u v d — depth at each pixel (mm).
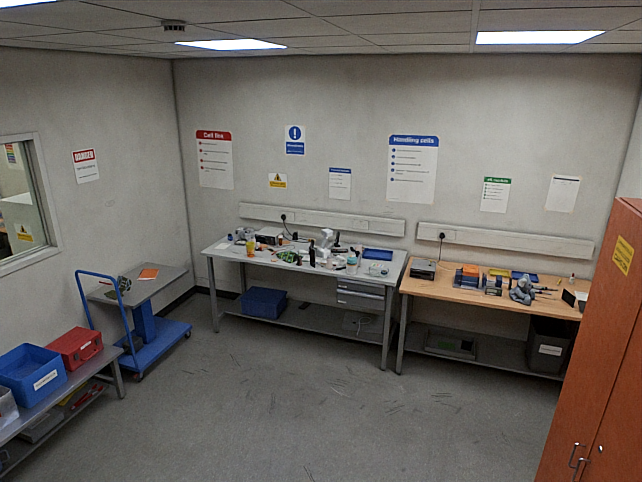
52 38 2173
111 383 3140
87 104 3113
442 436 2847
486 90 3115
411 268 3304
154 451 2709
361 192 3735
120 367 3528
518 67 2991
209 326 4157
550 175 3159
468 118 3225
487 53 3029
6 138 2557
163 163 4027
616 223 1505
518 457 2673
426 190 3528
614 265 1476
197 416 3012
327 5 1342
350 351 3780
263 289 4173
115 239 3558
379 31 1959
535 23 1623
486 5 1300
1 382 2442
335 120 3593
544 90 2984
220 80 3835
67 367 2770
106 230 3450
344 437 2841
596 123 2939
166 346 3582
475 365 3587
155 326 3880
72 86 2970
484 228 3468
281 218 4020
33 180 2841
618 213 1498
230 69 3764
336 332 3759
